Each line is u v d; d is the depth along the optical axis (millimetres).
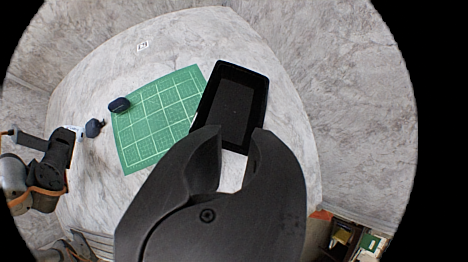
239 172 251
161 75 283
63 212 198
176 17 333
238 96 274
